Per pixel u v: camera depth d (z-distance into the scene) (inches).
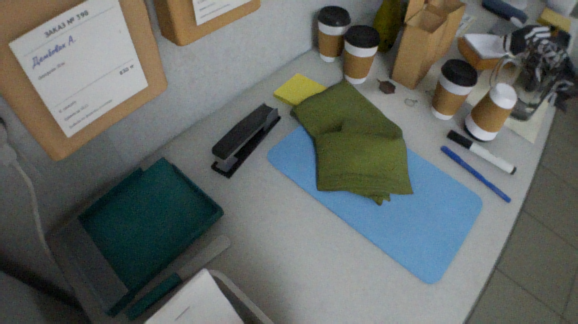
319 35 24.78
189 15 11.80
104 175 18.42
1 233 14.14
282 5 21.92
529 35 25.48
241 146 19.76
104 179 18.58
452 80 19.62
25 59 6.27
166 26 12.11
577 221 55.84
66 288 20.49
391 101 23.79
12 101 6.71
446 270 16.03
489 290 48.48
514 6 35.60
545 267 50.31
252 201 18.50
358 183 18.02
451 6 25.32
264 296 15.27
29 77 6.58
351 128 20.53
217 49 19.90
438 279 15.57
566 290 47.34
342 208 18.11
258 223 17.67
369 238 17.01
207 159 20.26
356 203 18.31
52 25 6.37
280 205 18.38
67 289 20.62
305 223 17.72
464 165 19.90
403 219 17.70
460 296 15.14
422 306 14.92
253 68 23.69
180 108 20.42
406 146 21.15
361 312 14.82
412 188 18.95
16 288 13.33
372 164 18.79
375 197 17.86
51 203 16.16
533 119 23.18
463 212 17.95
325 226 17.62
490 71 26.77
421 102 23.83
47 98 7.27
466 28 31.36
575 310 45.03
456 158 20.16
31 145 13.50
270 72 25.54
